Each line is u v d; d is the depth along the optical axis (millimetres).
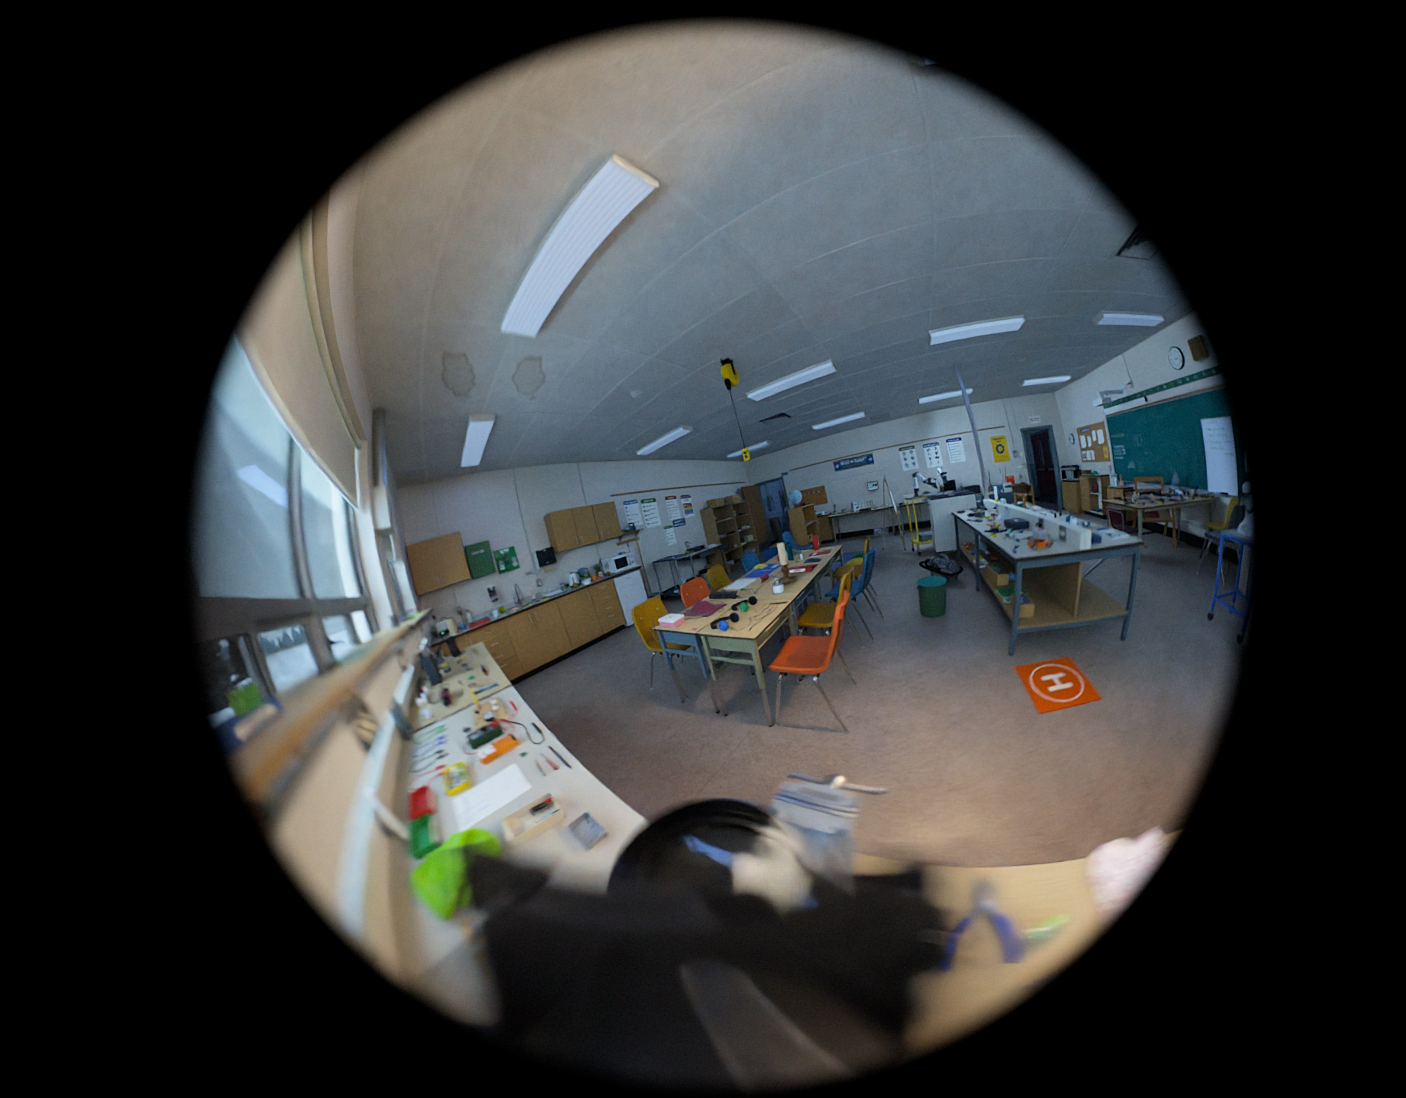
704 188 623
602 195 519
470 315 887
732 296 1529
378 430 1035
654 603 2631
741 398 3635
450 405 1549
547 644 3329
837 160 423
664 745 1687
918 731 1207
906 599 2901
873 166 409
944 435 5435
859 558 4696
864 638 2421
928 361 2739
